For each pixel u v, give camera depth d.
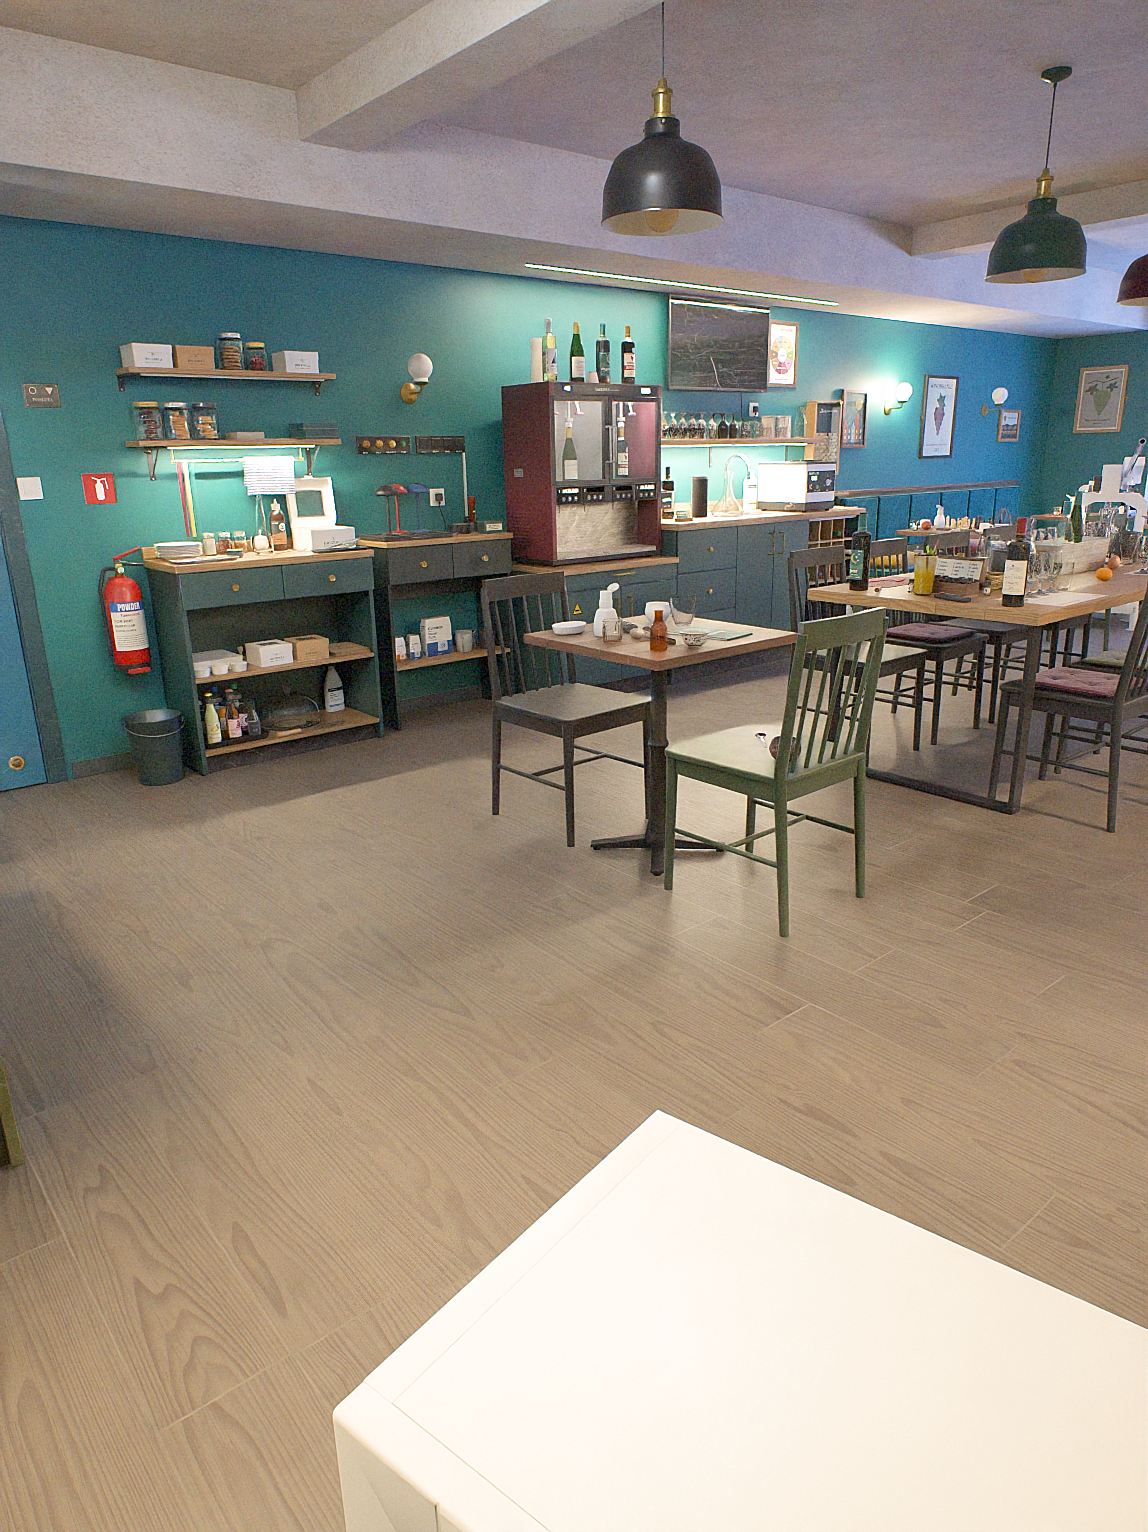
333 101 3.371
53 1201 1.830
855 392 7.100
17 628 4.028
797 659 2.531
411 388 4.893
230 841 3.548
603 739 4.720
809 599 4.010
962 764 4.240
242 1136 1.996
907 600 3.673
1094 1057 2.196
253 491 4.427
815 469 6.190
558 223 4.366
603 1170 0.775
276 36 3.095
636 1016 2.393
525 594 3.656
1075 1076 2.132
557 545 5.315
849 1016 2.375
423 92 3.139
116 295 3.995
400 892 3.103
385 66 3.107
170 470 4.270
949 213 5.624
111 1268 1.675
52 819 3.804
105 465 4.103
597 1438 0.564
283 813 3.818
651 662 2.779
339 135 3.539
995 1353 0.612
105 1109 2.088
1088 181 5.000
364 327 4.687
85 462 4.054
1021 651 6.539
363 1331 1.544
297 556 4.305
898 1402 0.582
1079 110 3.933
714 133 4.125
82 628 4.182
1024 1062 2.184
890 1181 1.838
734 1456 0.553
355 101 3.271
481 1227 1.748
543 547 5.157
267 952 2.741
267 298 4.374
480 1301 0.658
